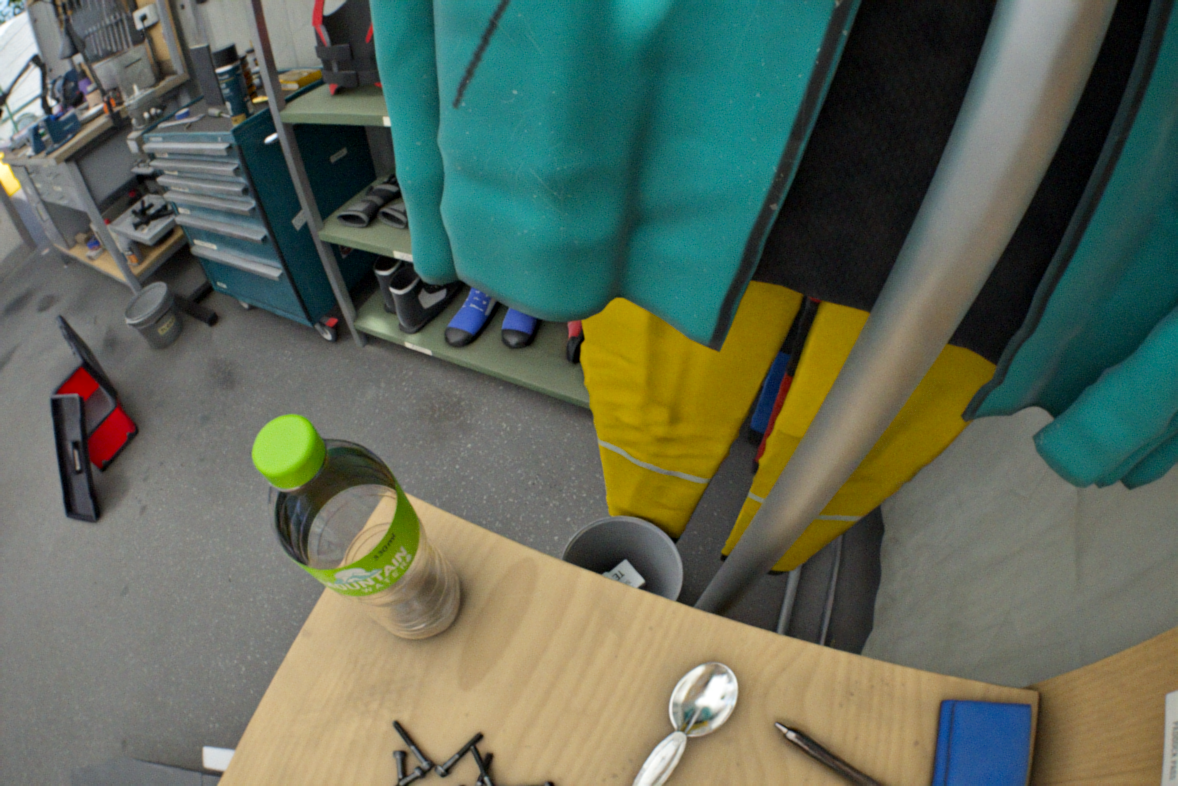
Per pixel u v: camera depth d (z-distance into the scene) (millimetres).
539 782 260
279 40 1294
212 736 825
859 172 282
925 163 255
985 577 579
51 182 1245
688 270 303
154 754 746
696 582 1199
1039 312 219
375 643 307
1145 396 186
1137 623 276
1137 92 115
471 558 353
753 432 1288
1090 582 362
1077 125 193
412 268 1436
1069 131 198
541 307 319
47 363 1506
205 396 1459
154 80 1342
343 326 1687
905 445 622
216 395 1465
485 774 253
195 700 870
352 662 296
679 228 287
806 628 1125
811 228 326
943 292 154
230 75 883
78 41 931
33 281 1920
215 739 822
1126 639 282
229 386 1493
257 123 1005
